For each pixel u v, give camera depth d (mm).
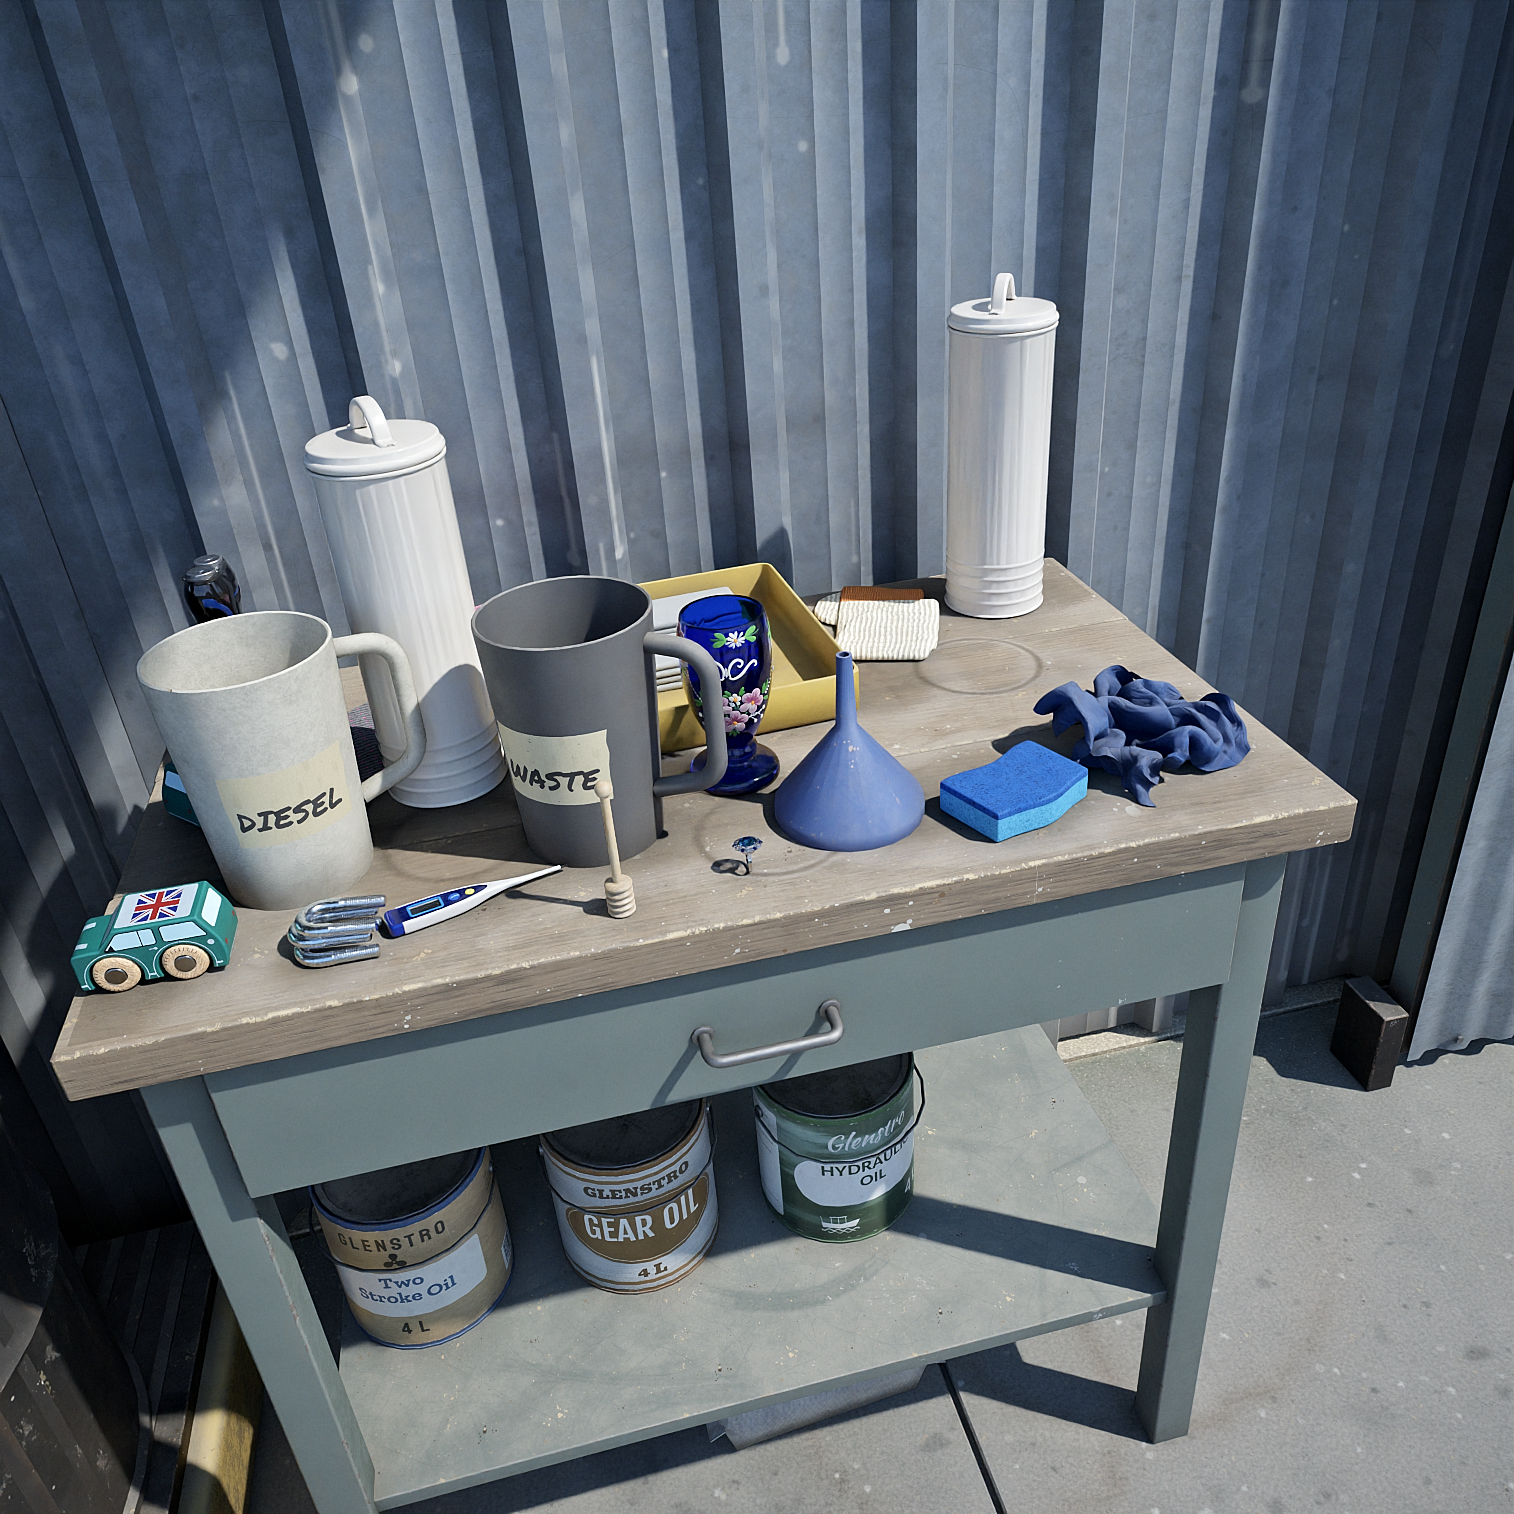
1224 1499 1357
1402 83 1352
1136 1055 1924
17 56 1074
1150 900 986
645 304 1283
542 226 1201
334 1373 1101
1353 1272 1581
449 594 977
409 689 967
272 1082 878
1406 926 1772
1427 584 1685
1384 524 1622
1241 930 1048
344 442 931
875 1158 1318
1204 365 1458
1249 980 1080
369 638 934
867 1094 1307
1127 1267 1322
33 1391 1105
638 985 911
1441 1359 1477
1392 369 1483
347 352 1234
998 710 1128
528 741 901
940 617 1310
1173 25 1271
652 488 1378
